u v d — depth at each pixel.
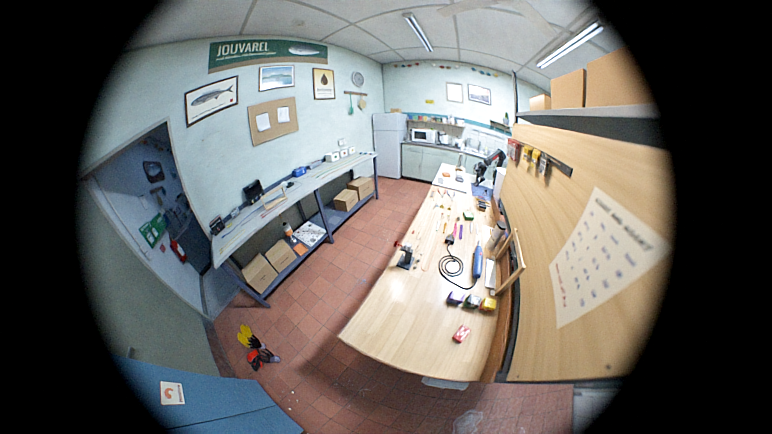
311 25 0.434
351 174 2.552
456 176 1.316
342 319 1.020
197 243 0.969
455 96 1.952
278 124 1.166
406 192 2.720
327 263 1.535
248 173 1.068
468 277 0.485
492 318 0.305
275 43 0.444
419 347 0.302
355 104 2.102
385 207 2.357
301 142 1.552
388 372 0.601
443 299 0.433
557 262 0.132
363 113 2.367
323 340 0.835
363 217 2.181
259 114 0.904
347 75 1.646
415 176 2.990
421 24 0.530
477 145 2.314
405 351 0.297
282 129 1.239
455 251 0.606
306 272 1.427
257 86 0.694
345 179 2.531
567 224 0.118
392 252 1.626
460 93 1.849
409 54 1.553
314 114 1.540
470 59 1.084
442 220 0.793
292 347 0.715
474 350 0.231
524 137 0.393
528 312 0.174
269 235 1.477
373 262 1.531
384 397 0.389
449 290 0.458
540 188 0.293
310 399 0.291
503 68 0.789
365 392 0.436
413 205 2.359
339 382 0.505
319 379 0.499
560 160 0.139
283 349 0.669
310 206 2.002
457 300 0.387
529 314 0.163
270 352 0.531
